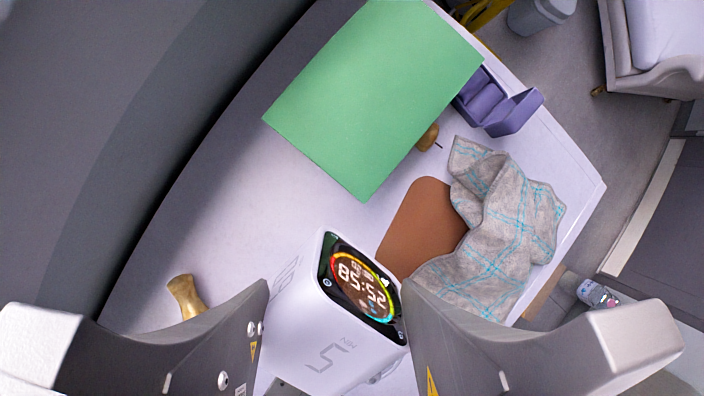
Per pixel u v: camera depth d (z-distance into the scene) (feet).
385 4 0.826
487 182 1.111
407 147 0.884
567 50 3.947
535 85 3.983
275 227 1.184
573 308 4.458
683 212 3.408
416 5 0.832
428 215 1.211
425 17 0.838
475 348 0.239
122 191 0.865
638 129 4.203
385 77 0.855
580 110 4.080
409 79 0.860
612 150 4.206
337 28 1.104
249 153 1.143
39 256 0.603
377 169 0.887
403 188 1.199
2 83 0.287
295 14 1.131
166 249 1.165
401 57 0.850
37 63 0.329
